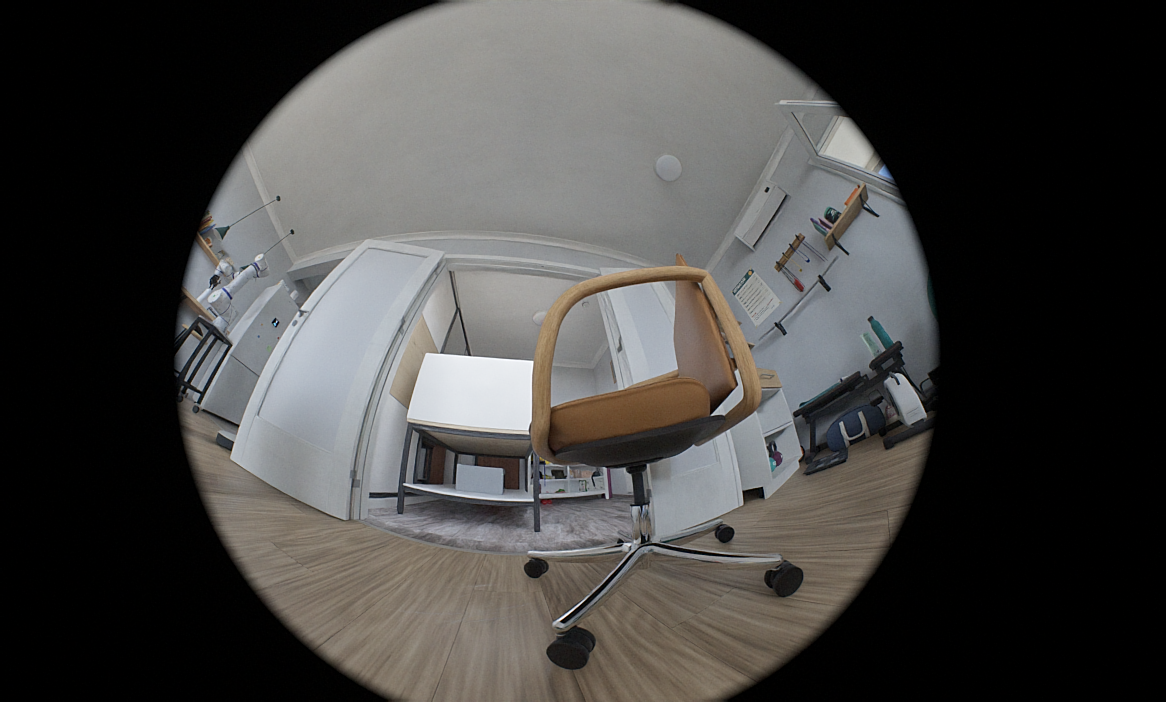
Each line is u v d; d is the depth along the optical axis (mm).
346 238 1417
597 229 1907
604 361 3705
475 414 1341
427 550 471
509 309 2885
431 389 1363
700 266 2192
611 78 517
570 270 1789
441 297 2074
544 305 2854
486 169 1281
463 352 3195
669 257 2143
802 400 947
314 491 359
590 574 419
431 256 1400
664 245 2009
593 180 1440
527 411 1433
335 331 770
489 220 1758
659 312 1429
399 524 653
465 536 761
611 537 798
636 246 2061
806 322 927
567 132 1024
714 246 1895
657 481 801
